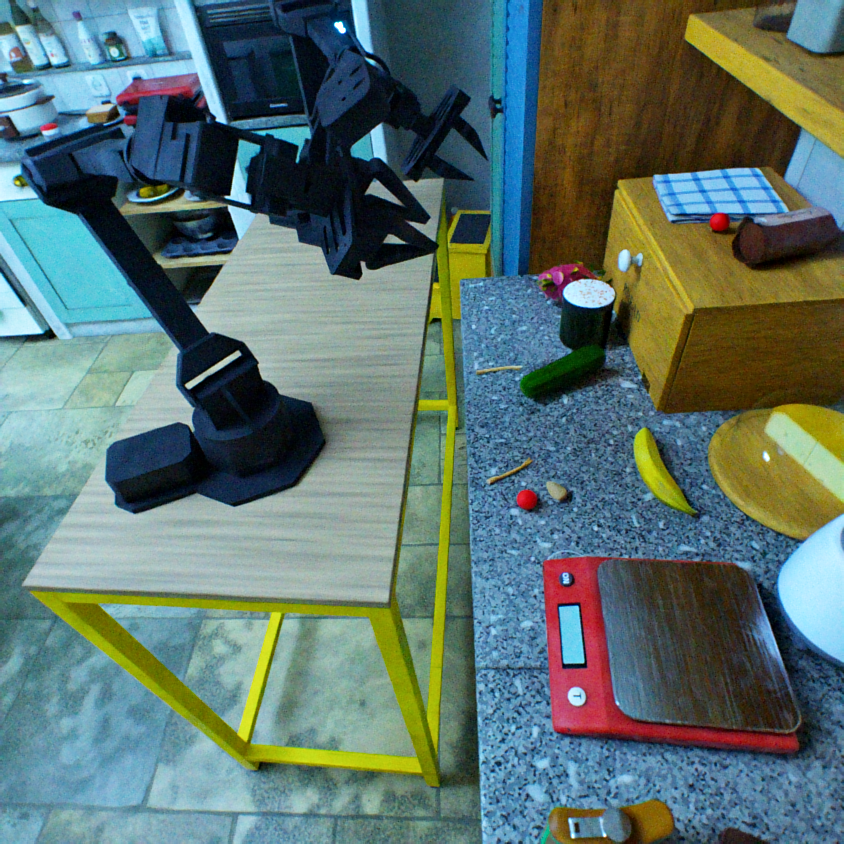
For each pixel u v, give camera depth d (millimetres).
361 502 736
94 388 2490
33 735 1465
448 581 1656
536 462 803
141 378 2507
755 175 896
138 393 2433
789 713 515
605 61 897
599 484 765
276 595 653
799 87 575
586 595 626
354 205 475
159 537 729
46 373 2608
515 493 769
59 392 2495
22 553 1886
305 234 1282
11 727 1485
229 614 1653
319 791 1311
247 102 1996
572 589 637
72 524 759
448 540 1602
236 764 1369
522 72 959
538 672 600
